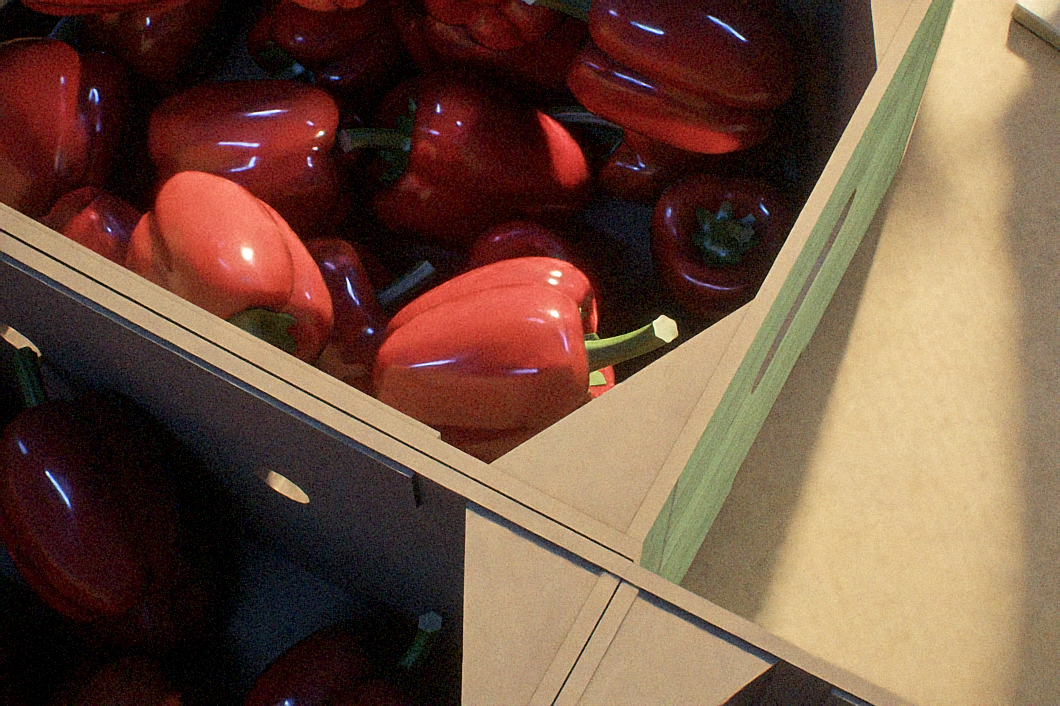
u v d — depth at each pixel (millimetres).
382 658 773
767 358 738
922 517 840
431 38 844
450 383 689
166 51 868
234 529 830
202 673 808
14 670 751
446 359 690
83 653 811
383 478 634
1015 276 887
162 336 636
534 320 684
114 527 693
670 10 740
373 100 877
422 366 693
